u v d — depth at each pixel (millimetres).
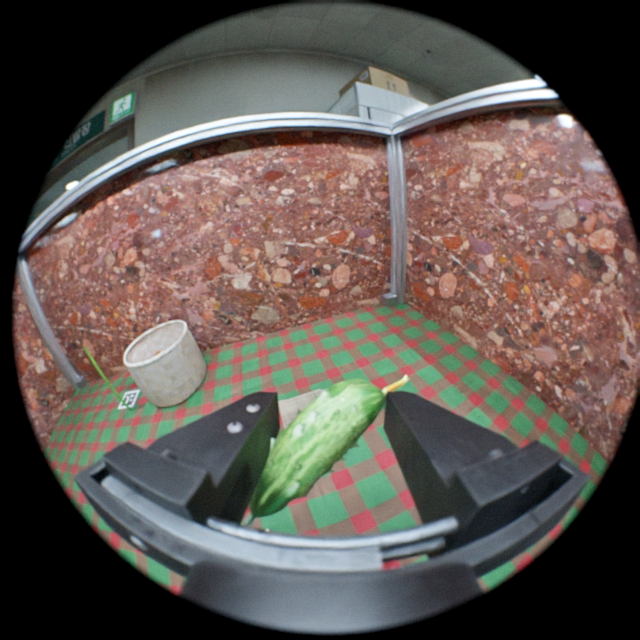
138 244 360
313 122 357
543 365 262
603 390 117
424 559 112
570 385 195
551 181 156
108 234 302
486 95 149
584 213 120
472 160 292
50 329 254
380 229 603
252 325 592
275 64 650
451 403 333
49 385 211
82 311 326
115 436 255
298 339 584
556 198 162
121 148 958
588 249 135
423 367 432
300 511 200
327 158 449
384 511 190
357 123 394
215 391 417
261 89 749
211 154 342
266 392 104
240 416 76
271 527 175
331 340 566
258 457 68
